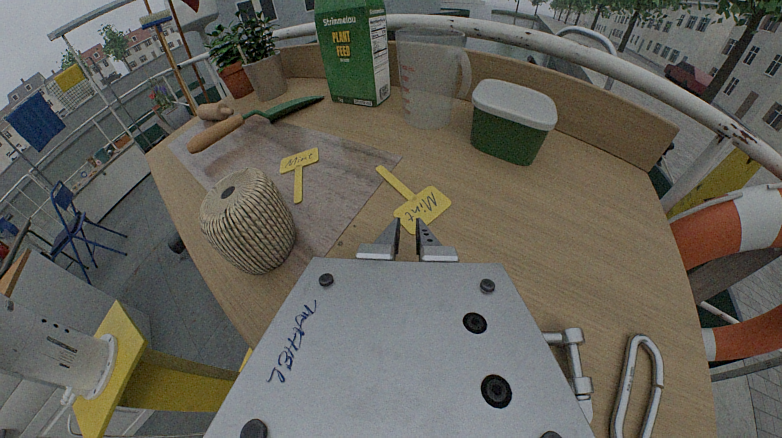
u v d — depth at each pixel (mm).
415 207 218
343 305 68
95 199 1370
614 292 152
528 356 50
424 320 63
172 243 1024
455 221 209
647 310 137
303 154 286
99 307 563
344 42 301
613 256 174
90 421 137
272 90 452
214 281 173
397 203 225
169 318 902
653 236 184
